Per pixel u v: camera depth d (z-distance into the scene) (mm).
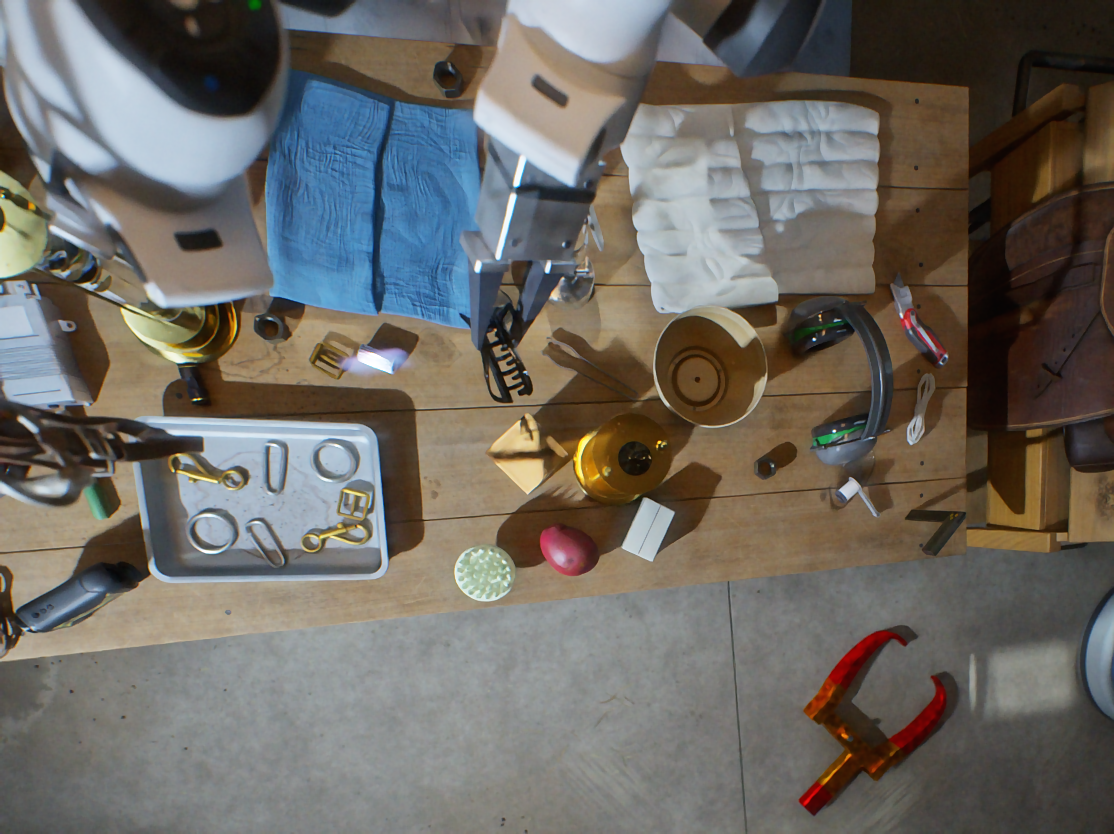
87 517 789
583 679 1794
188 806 1596
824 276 955
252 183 772
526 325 582
